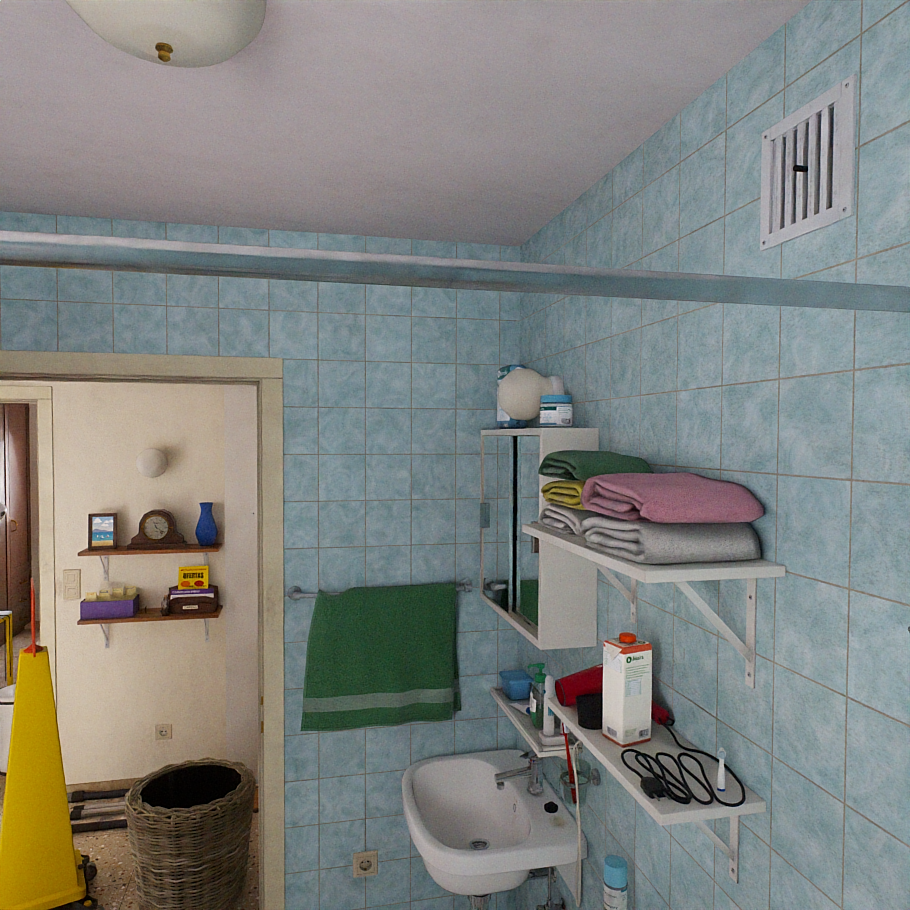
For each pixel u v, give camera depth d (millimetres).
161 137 1499
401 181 1752
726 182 1225
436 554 2313
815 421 1017
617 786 1647
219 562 3693
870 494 921
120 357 2068
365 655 2177
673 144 1395
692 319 1331
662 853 1446
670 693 1413
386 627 2199
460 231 2176
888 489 893
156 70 1224
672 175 1399
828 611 994
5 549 6068
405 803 1975
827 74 992
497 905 2399
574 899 1903
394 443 2270
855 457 945
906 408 866
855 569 946
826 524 997
